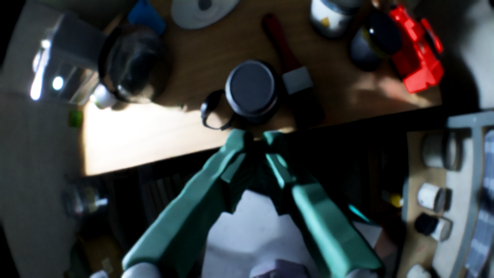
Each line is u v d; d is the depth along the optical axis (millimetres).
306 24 291
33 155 294
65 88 245
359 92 279
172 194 812
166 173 1313
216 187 73
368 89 276
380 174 957
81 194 521
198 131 326
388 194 841
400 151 723
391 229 866
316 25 269
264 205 442
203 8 286
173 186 813
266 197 442
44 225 292
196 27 316
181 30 331
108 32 385
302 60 294
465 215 286
